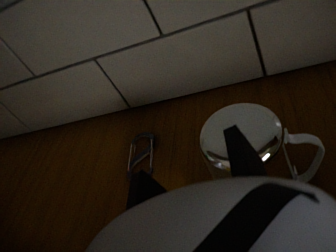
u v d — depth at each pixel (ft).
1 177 1.452
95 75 1.276
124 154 1.207
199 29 1.061
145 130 1.262
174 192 0.203
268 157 0.605
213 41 1.091
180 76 1.229
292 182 0.192
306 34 1.030
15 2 1.072
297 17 0.988
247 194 0.168
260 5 0.983
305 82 1.089
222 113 0.727
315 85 1.059
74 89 1.352
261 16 0.999
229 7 0.989
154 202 0.203
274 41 1.063
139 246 0.174
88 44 1.160
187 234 0.165
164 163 1.084
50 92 1.383
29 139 1.603
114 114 1.444
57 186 1.234
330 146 0.868
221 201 0.177
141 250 0.171
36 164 1.409
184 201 0.188
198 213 0.175
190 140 1.113
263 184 0.177
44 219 1.126
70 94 1.379
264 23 1.017
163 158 1.103
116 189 1.089
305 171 0.845
